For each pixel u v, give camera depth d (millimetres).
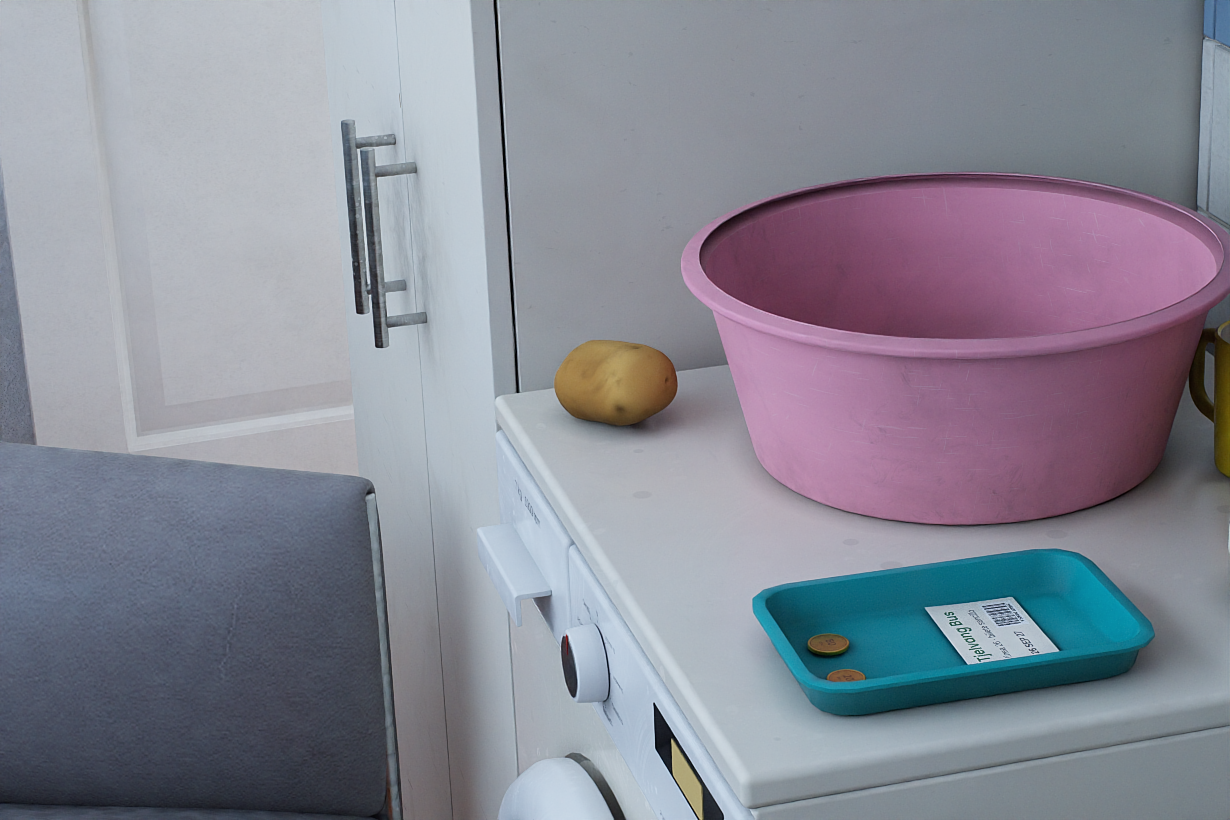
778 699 1571
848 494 1793
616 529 1797
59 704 2219
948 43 2050
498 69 1978
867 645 1625
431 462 2364
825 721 1545
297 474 2227
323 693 2238
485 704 2266
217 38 3483
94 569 2213
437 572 2411
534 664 2023
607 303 2051
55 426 3589
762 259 1961
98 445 3615
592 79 1988
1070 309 1990
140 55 3461
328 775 2272
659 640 1648
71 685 2215
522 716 2097
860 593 1658
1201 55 2108
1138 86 2103
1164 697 1555
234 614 2206
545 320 2043
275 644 2215
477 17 1951
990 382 1711
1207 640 1617
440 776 2551
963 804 1533
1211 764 1568
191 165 3529
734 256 1933
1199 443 1890
